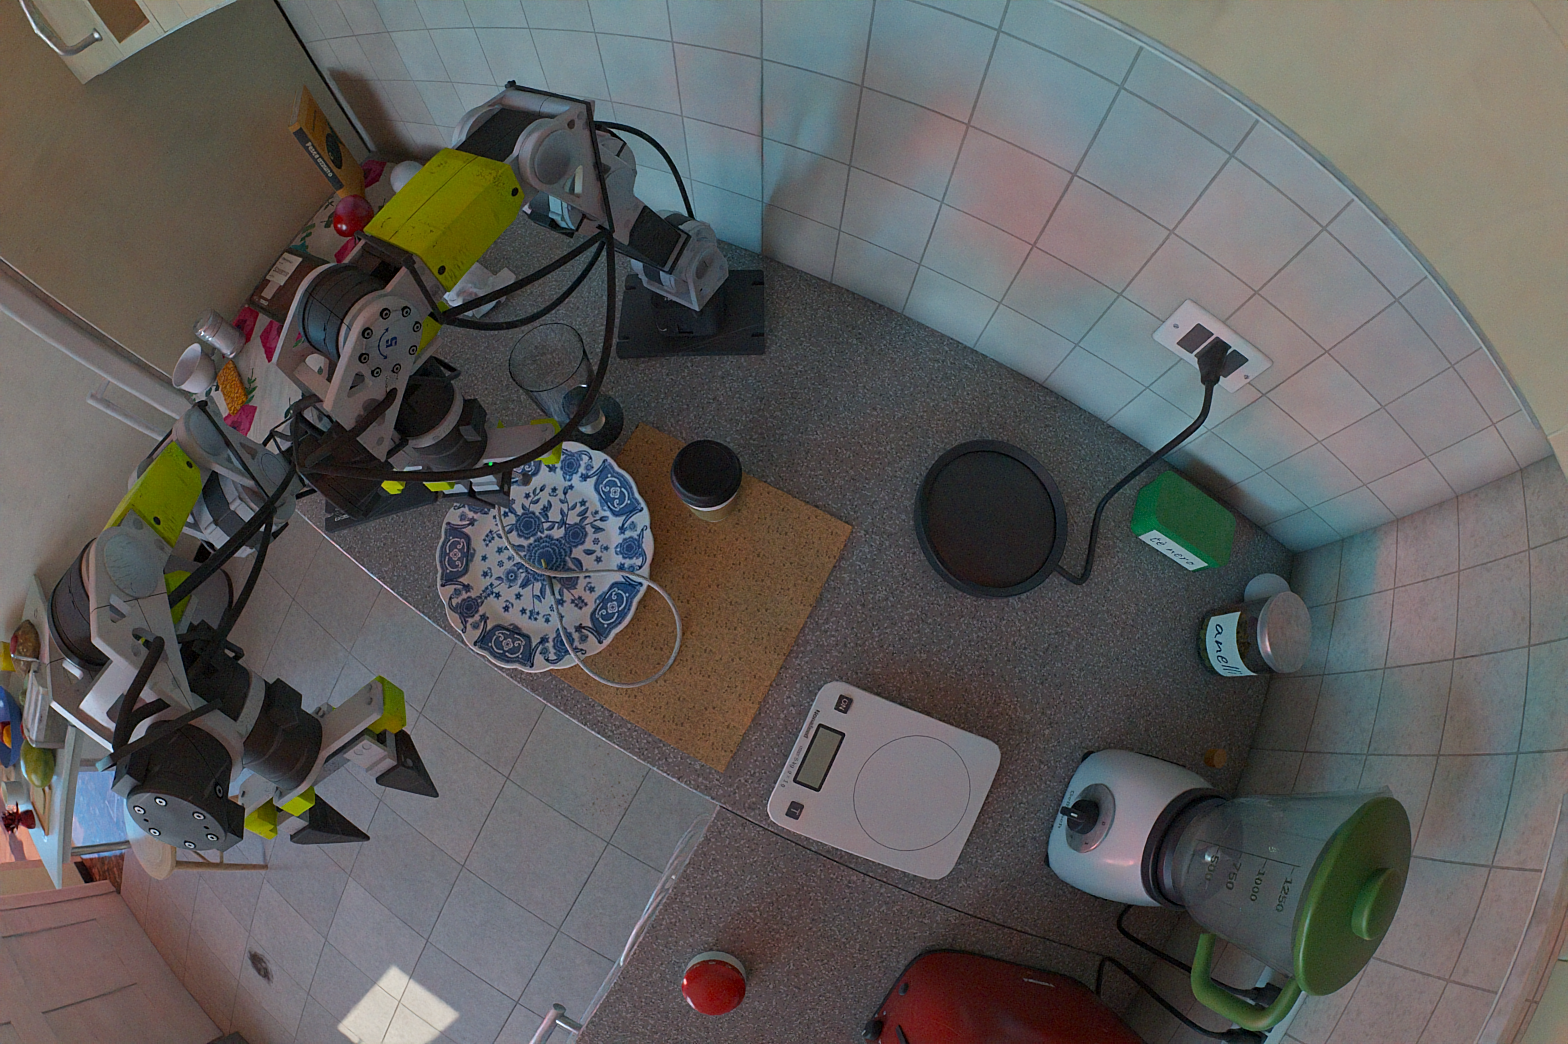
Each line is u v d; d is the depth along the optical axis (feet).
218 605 4.682
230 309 2.343
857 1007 1.552
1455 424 0.847
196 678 0.617
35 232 0.881
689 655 1.888
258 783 0.862
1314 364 1.176
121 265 1.490
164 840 0.492
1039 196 1.368
